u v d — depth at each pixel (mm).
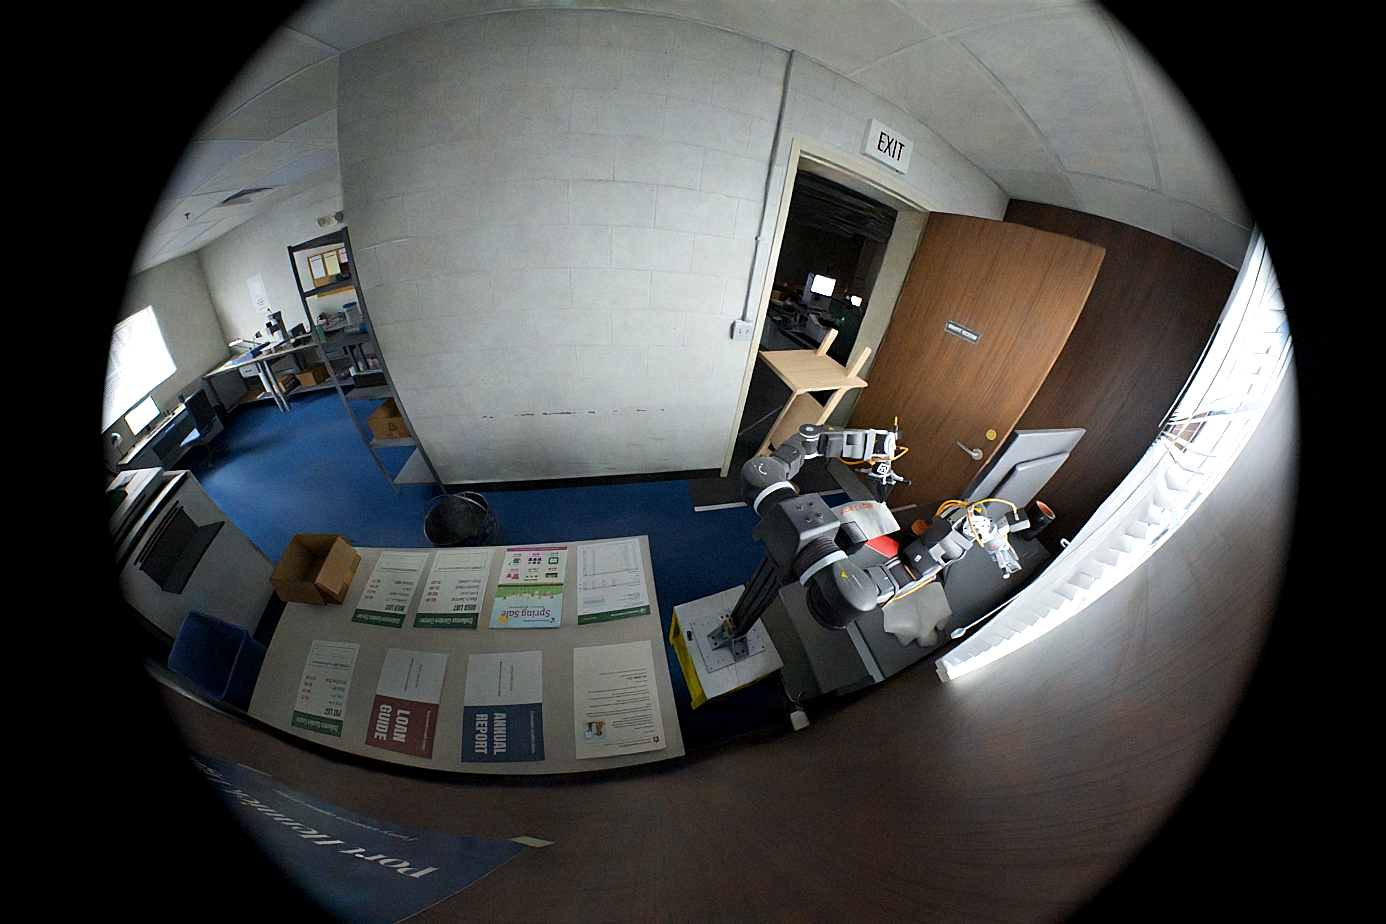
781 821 134
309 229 1556
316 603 483
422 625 611
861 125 997
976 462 1344
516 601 750
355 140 505
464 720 473
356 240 780
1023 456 576
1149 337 677
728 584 1665
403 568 728
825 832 99
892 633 638
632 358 1608
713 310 1540
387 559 731
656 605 827
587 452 1942
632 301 1409
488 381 1454
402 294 1027
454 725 457
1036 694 117
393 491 1733
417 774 390
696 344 1647
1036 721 88
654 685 644
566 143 877
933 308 1485
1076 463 1217
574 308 1354
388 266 922
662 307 1466
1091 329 1026
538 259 1160
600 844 136
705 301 1498
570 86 720
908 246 1588
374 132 529
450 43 418
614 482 2170
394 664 508
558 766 456
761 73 807
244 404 1986
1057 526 1329
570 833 160
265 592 741
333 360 2540
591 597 808
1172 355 559
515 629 691
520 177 913
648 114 873
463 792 294
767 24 586
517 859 96
